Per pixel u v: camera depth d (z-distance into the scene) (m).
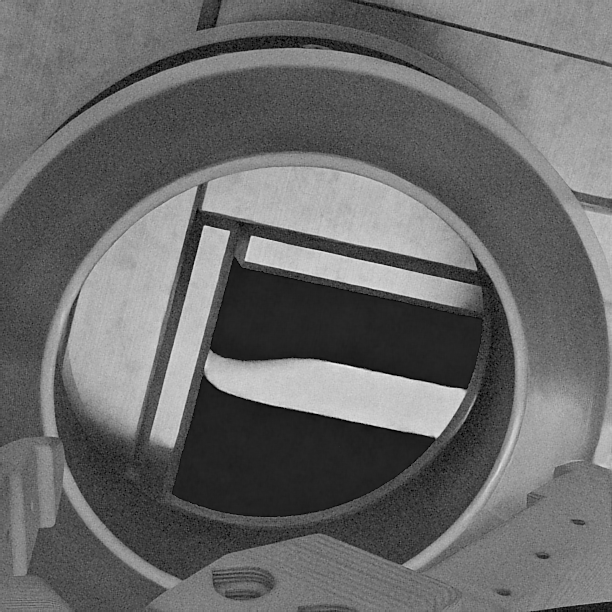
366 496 0.263
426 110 0.224
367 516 0.259
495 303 0.255
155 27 0.245
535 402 0.236
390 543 0.248
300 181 0.249
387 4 0.245
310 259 0.252
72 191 0.219
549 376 0.235
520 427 0.234
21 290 0.225
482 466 0.244
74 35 0.243
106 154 0.219
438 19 0.246
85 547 0.231
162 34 0.245
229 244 0.250
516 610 0.154
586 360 0.235
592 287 0.233
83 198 0.220
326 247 0.253
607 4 0.249
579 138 0.258
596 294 0.233
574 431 0.238
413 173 0.226
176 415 0.255
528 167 0.227
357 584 0.134
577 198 0.260
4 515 0.184
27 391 0.225
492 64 0.253
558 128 0.257
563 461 0.238
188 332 0.252
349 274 0.253
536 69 0.254
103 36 0.244
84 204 0.220
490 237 0.229
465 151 0.227
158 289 0.250
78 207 0.220
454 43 0.252
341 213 0.251
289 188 0.249
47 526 0.199
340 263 0.253
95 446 0.254
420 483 0.259
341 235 0.252
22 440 0.199
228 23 0.246
